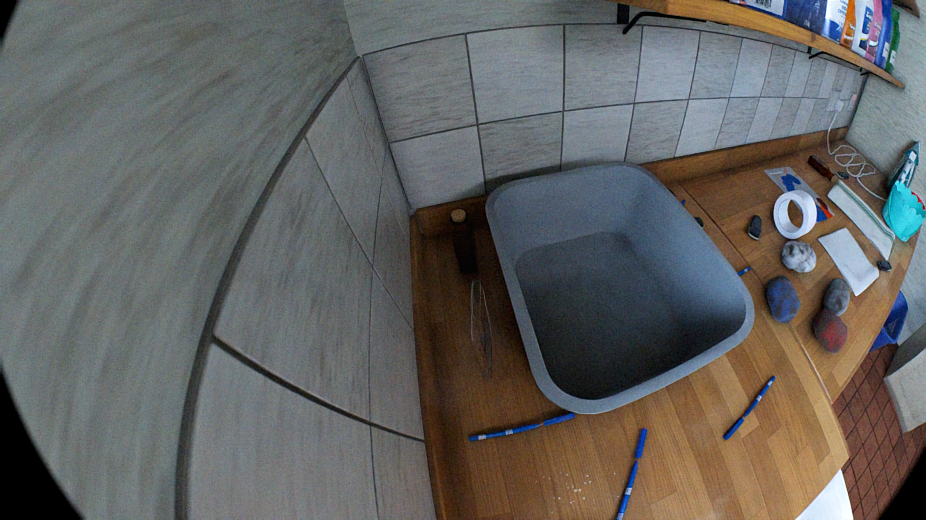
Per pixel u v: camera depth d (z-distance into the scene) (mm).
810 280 370
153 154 64
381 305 280
